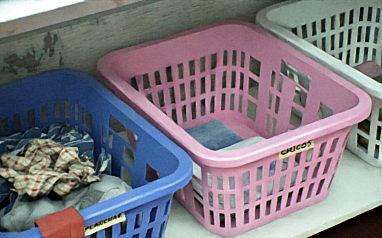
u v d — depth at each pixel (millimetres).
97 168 1870
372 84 1903
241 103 2310
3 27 1245
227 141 2110
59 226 1506
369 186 1999
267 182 1806
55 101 1983
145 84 2211
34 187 1661
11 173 1718
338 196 1969
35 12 1264
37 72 2030
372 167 2060
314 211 1925
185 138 1737
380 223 2212
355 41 2400
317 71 1960
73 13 1295
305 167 2044
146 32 2145
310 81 2128
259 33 2114
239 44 2170
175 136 1747
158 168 1745
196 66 2152
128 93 1887
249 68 2166
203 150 1701
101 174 1778
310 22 2300
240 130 2194
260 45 2115
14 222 1693
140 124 1782
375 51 2616
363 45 2408
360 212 1941
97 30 2068
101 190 1735
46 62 2031
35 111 1965
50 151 1802
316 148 1829
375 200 1955
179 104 2160
